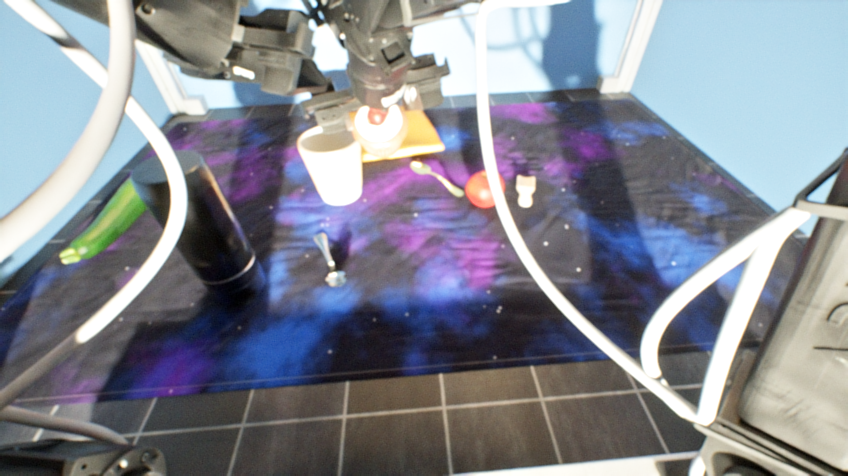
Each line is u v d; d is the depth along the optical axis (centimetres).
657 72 87.3
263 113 93.6
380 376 41.2
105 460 19.5
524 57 94.3
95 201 67.2
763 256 14.8
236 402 39.5
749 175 65.5
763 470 20.0
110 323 47.3
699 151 75.3
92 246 54.6
